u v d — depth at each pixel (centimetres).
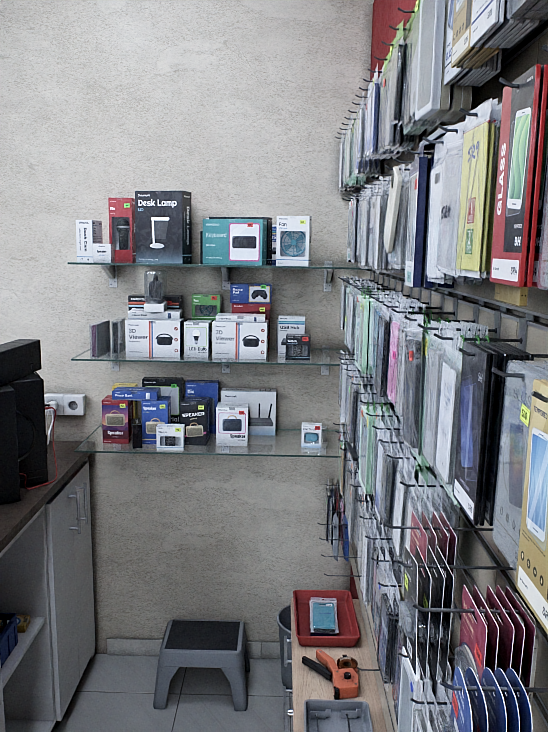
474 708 57.9
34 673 242.3
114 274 271.9
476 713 57.3
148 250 244.5
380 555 140.1
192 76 259.5
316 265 249.6
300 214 268.5
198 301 262.9
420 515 102.5
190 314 275.9
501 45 74.9
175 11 255.4
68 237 270.7
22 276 273.6
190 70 259.1
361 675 208.7
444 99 98.1
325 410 282.5
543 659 76.0
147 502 290.3
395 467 127.8
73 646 262.2
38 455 230.7
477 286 105.1
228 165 265.3
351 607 241.2
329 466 286.9
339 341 277.4
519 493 61.5
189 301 274.9
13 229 270.3
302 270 272.4
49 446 276.0
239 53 257.9
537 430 54.4
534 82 56.2
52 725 244.4
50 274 273.4
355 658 217.3
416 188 103.2
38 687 243.3
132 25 256.4
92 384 281.3
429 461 96.3
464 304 112.4
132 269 272.8
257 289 260.9
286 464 286.8
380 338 141.1
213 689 280.4
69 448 273.9
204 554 294.4
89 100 261.4
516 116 60.6
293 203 267.7
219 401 282.2
